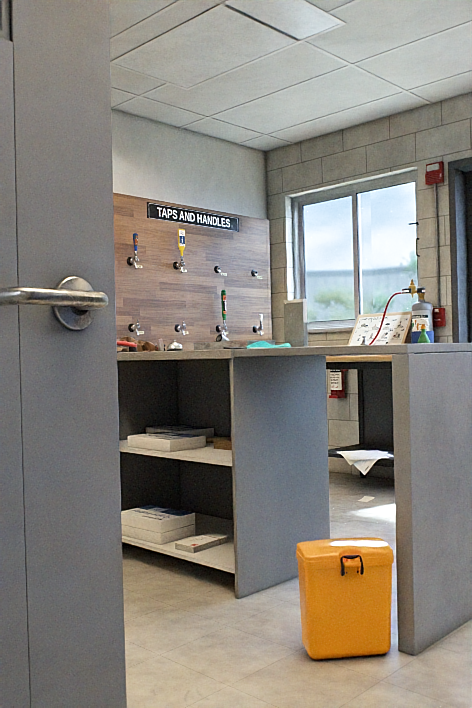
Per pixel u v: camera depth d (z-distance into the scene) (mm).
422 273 4806
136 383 3520
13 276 797
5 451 784
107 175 911
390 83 4345
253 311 5463
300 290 5725
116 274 4531
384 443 4965
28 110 816
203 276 5085
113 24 3485
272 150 5738
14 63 802
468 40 3760
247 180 5628
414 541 2111
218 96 4512
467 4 3360
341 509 4097
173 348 3618
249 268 5438
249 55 3887
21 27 810
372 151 5067
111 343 911
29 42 818
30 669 804
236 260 5335
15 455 795
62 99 855
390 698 1850
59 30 853
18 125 805
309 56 3928
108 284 909
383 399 4964
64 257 854
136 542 3091
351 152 5195
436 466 2214
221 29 3563
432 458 2196
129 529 3166
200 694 1901
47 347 832
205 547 2939
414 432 2119
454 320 4639
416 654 2112
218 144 5399
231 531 3231
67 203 859
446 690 1884
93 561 881
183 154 5138
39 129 828
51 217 840
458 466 2320
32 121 820
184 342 4943
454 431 2304
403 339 4706
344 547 2107
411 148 4845
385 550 2095
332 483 4912
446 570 2252
